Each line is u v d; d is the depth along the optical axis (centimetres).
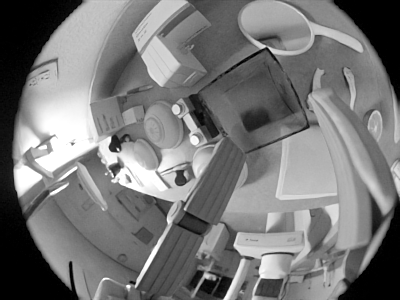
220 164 6.9
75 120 24.8
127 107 27.6
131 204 234.7
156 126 20.0
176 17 6.5
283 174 16.3
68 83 8.7
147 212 270.5
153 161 30.2
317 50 5.6
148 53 9.4
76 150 53.7
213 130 17.7
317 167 12.7
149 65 10.3
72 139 34.5
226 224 194.4
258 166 18.7
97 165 169.7
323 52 5.2
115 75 20.9
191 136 16.4
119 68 19.2
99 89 21.1
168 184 35.4
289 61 9.1
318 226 32.0
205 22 9.0
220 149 7.3
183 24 8.3
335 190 11.5
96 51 8.8
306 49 6.2
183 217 5.3
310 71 8.2
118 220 189.4
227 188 6.8
